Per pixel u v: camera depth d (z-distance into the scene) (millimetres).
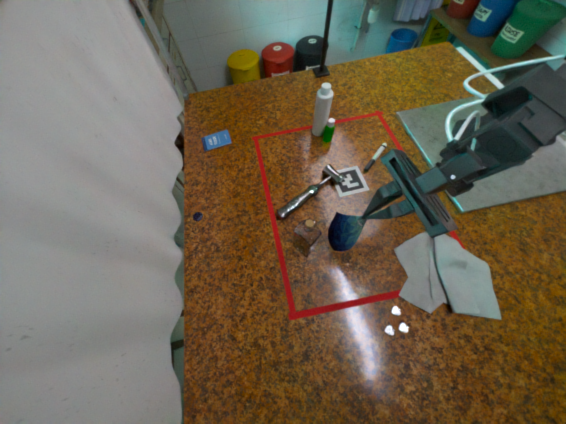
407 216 599
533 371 432
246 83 925
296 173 695
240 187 689
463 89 801
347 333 488
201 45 1879
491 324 473
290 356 477
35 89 290
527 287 499
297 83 897
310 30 1940
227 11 1706
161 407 396
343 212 621
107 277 345
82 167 347
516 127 235
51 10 343
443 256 522
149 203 508
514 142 236
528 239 546
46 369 250
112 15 518
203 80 2151
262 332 503
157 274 501
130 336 380
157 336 463
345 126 768
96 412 290
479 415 411
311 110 819
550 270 510
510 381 429
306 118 802
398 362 457
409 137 722
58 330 257
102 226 348
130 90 517
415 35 1998
